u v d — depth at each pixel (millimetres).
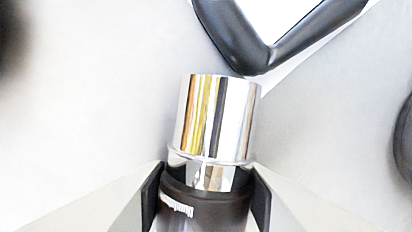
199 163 69
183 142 73
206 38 97
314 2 100
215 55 98
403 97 113
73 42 90
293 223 51
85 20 90
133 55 94
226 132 69
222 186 69
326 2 91
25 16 87
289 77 104
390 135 115
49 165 96
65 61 91
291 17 100
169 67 97
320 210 53
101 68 93
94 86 94
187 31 95
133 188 65
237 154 71
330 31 93
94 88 94
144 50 94
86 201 55
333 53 105
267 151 108
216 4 82
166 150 102
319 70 105
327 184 115
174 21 94
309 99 107
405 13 106
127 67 94
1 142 92
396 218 124
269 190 69
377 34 106
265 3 97
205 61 98
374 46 107
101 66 93
